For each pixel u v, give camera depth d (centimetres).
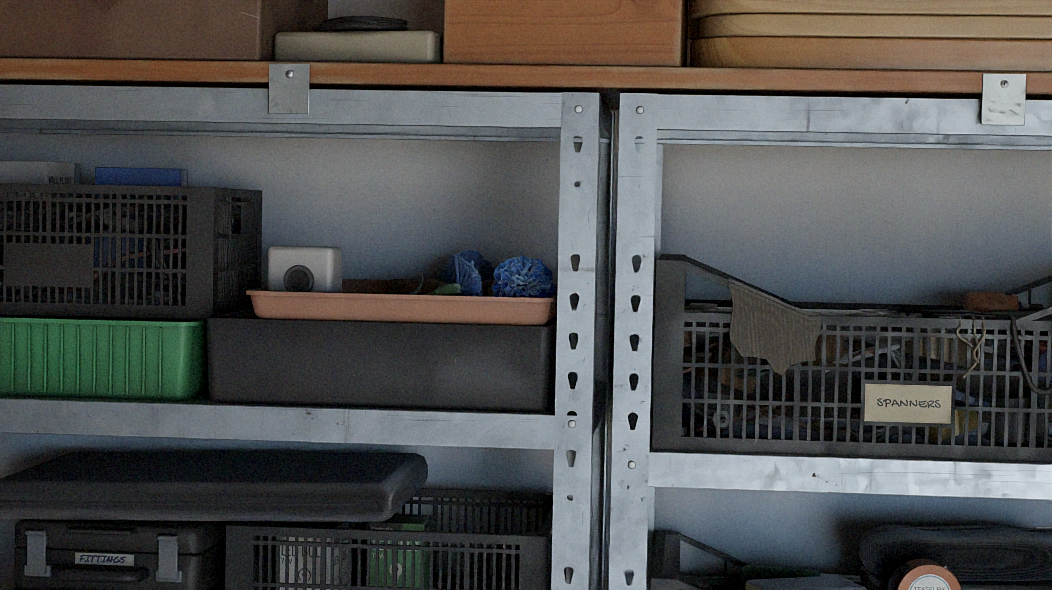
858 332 181.5
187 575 190.2
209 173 225.0
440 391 185.0
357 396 185.7
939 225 217.8
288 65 182.0
